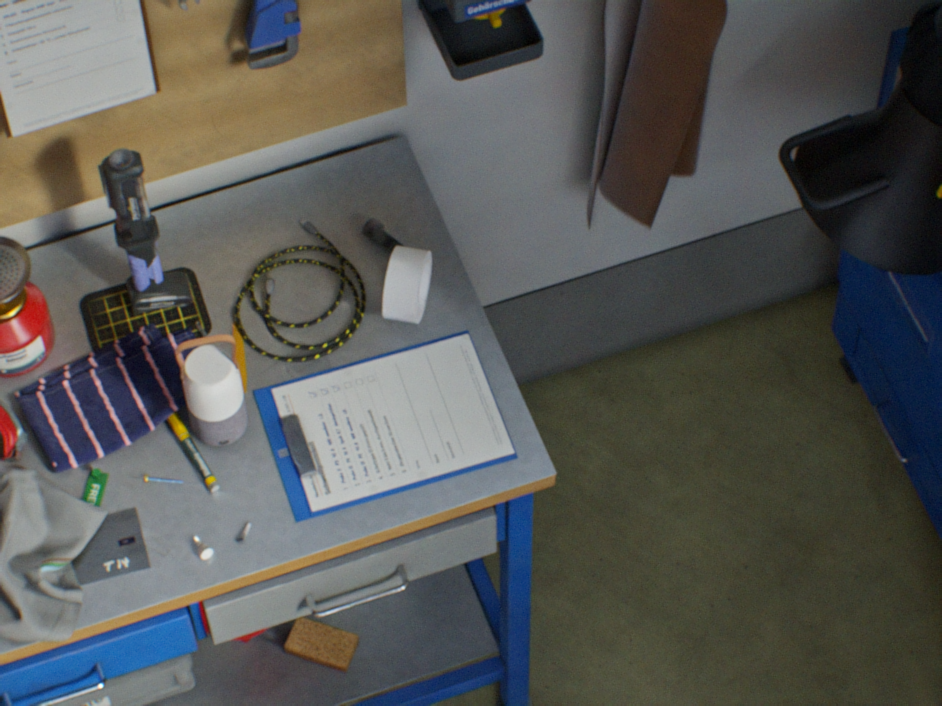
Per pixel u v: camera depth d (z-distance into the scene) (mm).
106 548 3269
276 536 3279
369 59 3432
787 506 4296
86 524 3255
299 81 3416
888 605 4185
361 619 3958
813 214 3417
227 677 3903
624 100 3715
